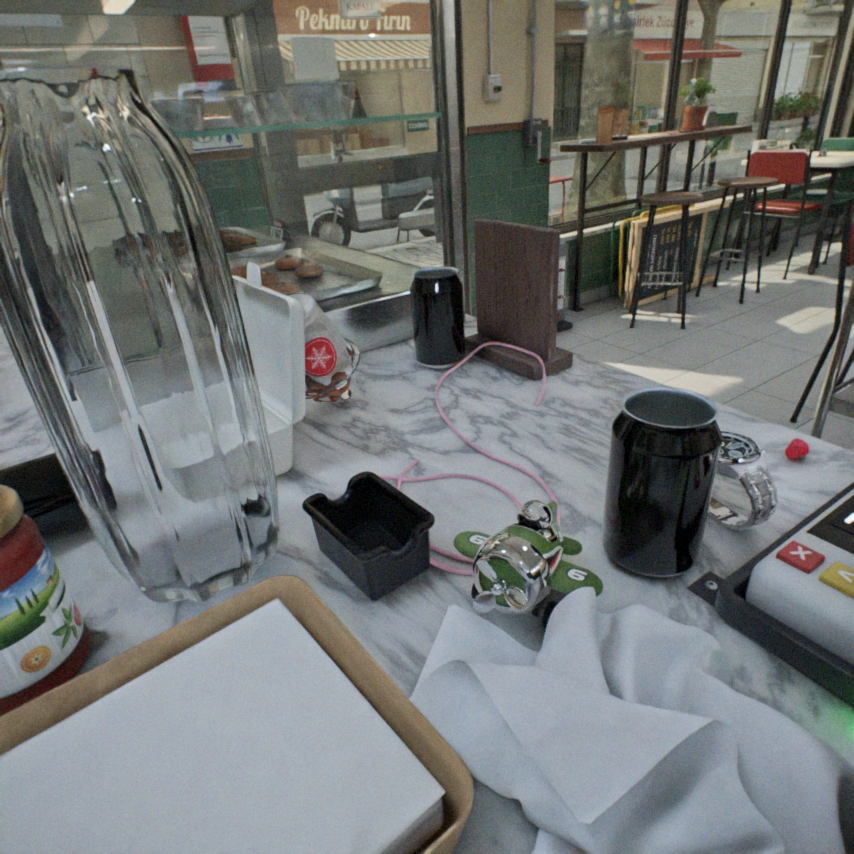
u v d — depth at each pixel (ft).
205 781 0.870
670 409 1.296
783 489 1.544
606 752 0.753
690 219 12.314
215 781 0.869
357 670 1.060
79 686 1.024
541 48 9.869
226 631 1.128
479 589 1.155
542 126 10.424
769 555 1.140
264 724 0.947
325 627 1.142
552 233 2.034
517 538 1.124
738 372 9.189
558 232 2.041
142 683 1.034
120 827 0.821
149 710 0.985
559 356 2.292
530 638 1.170
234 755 0.903
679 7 11.716
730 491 1.552
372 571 1.238
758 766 0.760
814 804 0.688
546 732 0.800
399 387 2.293
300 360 1.653
